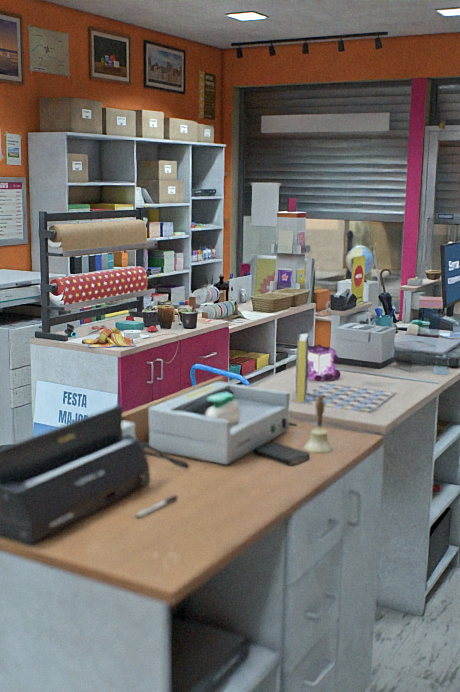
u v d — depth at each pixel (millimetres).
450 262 4369
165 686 1643
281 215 6024
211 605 2207
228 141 8179
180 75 7476
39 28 5926
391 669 2951
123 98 6829
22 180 5929
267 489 2121
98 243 4263
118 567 1687
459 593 3500
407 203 7391
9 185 5837
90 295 4254
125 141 6476
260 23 6688
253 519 1934
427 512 3227
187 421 2318
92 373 3961
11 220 5891
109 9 6213
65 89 6226
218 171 7641
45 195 5928
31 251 6081
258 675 2024
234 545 1796
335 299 3576
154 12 6302
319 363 3131
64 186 5828
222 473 2230
